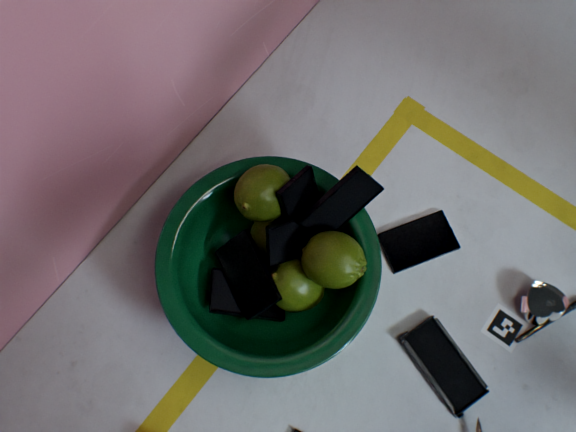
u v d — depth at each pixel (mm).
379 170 811
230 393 719
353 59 867
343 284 661
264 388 720
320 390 719
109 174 696
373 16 891
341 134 829
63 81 532
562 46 873
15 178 558
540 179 806
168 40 630
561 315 730
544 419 708
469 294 756
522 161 815
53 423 708
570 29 883
